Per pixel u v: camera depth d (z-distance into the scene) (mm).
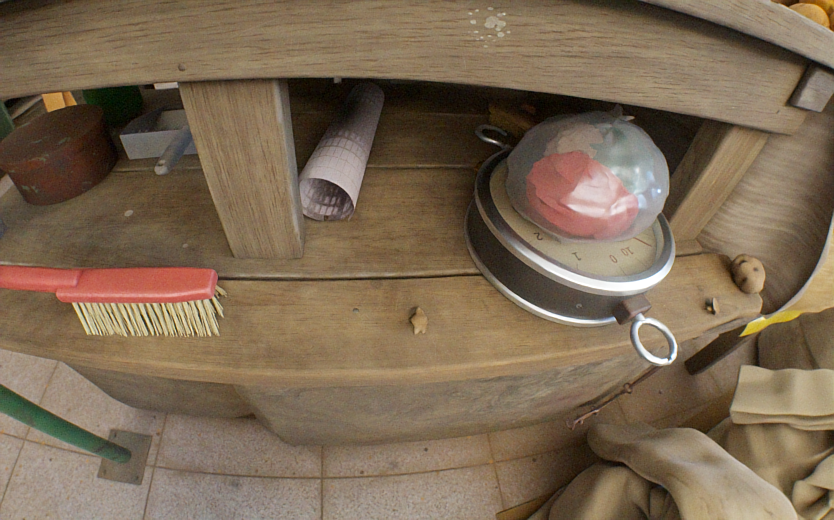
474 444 711
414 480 649
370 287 359
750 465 435
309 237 410
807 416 401
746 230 394
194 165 510
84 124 441
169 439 666
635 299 295
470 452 697
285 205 326
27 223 388
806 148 288
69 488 529
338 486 633
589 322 316
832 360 520
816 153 278
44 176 390
